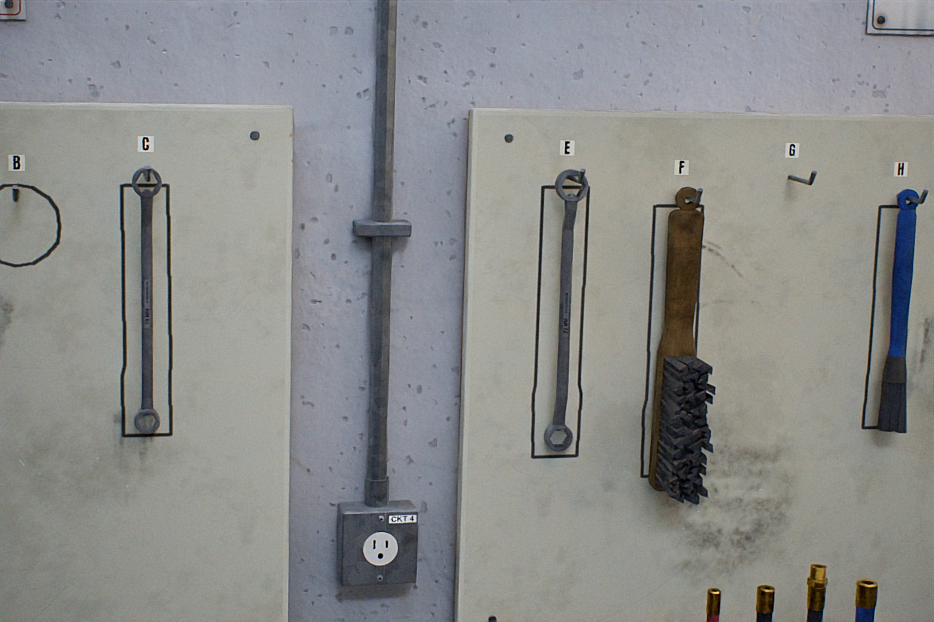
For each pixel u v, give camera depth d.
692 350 1.947
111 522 1.866
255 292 1.852
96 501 1.858
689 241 1.914
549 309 1.927
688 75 1.953
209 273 1.838
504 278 1.909
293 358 1.916
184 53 1.829
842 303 2.003
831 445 2.034
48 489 1.844
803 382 2.011
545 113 1.884
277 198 1.839
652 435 1.972
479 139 1.874
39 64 1.799
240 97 1.850
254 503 1.896
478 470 1.945
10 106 1.762
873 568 2.077
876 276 2.006
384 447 1.933
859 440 2.041
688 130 1.923
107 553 1.871
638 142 1.913
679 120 1.919
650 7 1.929
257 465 1.889
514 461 1.952
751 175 1.949
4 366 1.810
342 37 1.862
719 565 2.032
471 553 1.962
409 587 1.996
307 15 1.849
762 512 2.031
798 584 2.059
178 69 1.831
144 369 1.819
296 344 1.914
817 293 1.994
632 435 1.977
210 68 1.838
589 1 1.912
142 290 1.806
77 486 1.850
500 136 1.878
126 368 1.838
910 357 2.035
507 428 1.943
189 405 1.860
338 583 1.977
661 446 1.957
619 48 1.930
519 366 1.932
